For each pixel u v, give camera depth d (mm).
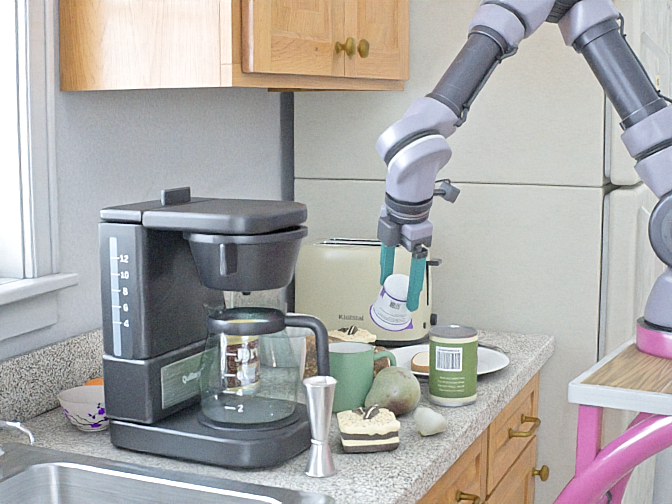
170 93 1900
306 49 1655
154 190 1871
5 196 1538
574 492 1401
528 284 2148
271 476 1313
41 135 1543
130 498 1310
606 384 1381
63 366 1616
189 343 1448
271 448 1329
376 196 2252
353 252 2001
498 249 2163
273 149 2302
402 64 2073
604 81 1564
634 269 2069
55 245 1581
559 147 2083
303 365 1716
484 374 1804
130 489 1309
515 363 1878
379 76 1959
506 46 1526
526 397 1992
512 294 2164
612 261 2074
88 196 1689
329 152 2280
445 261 2212
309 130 2291
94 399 1547
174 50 1510
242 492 1250
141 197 1833
